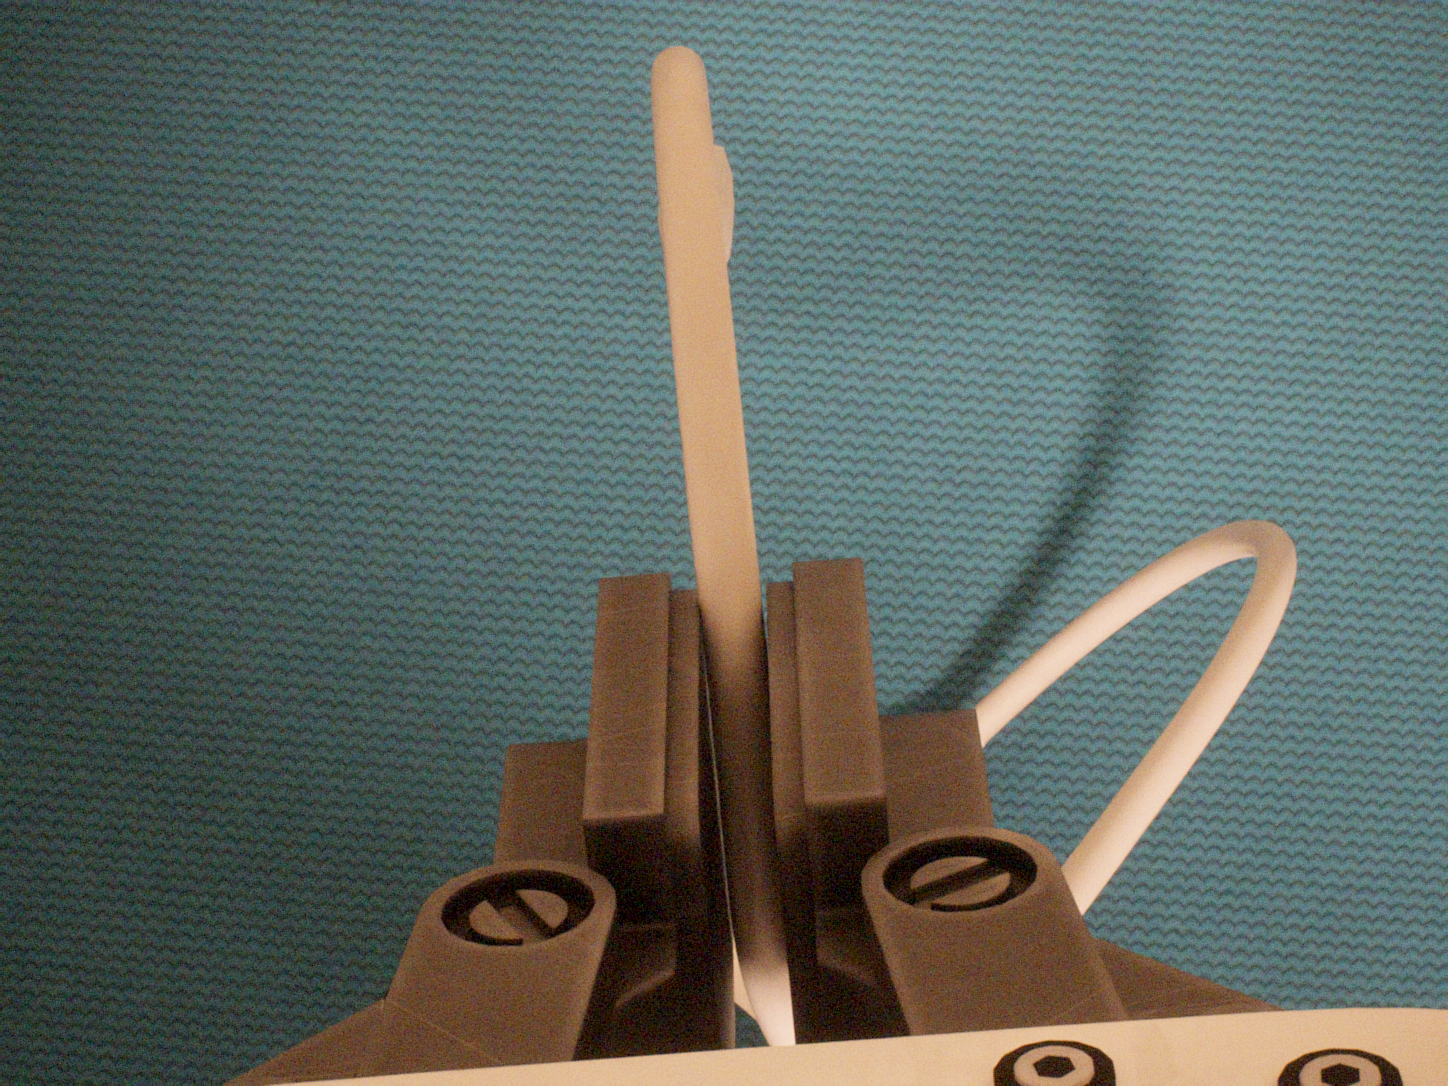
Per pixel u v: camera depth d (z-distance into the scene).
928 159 0.479
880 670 0.473
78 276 0.481
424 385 0.478
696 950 0.222
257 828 0.473
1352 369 0.475
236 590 0.476
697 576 0.247
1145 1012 0.205
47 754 0.474
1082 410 0.475
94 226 0.481
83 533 0.477
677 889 0.220
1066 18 0.481
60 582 0.477
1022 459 0.475
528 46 0.482
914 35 0.481
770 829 0.251
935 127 0.480
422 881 0.471
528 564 0.475
